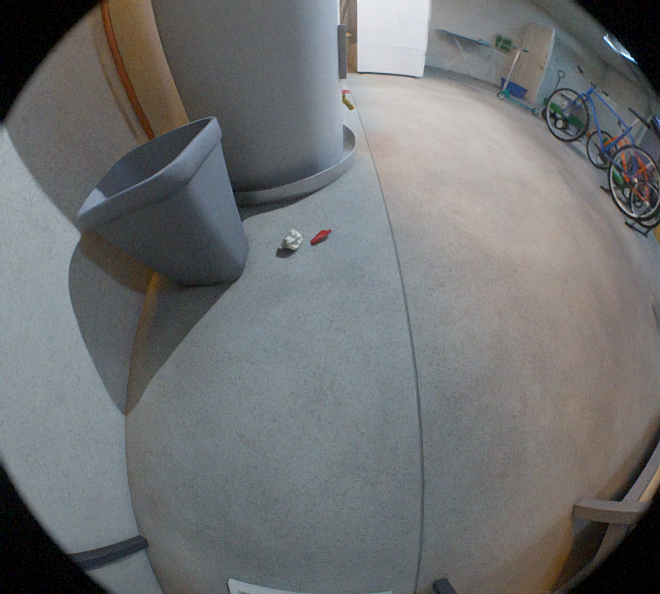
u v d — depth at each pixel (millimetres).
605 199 776
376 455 334
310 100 430
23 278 113
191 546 206
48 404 132
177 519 240
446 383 387
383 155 736
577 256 520
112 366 346
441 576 172
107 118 232
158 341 438
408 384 391
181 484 289
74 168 196
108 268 357
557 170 824
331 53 353
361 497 297
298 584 184
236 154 499
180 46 197
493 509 245
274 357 423
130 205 213
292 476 318
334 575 202
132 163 306
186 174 229
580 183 802
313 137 529
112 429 289
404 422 360
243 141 465
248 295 487
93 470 177
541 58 1274
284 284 496
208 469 314
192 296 491
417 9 852
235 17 171
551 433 300
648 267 498
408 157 732
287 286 494
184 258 375
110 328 358
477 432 335
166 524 225
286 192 596
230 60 265
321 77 392
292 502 293
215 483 301
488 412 351
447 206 603
